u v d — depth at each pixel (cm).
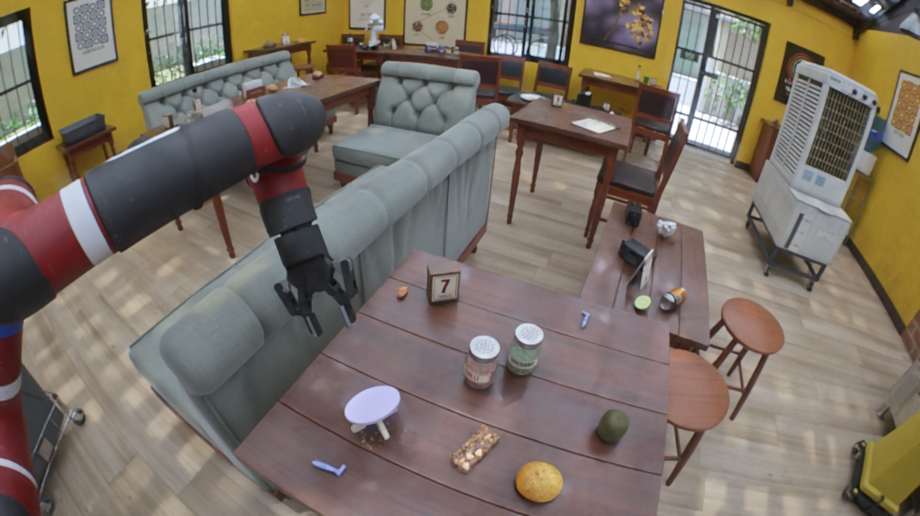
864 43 238.0
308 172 318.5
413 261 103.1
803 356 163.2
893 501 64.0
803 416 130.5
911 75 161.3
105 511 83.4
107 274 191.7
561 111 242.5
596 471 56.6
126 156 29.5
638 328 85.5
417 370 74.3
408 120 289.5
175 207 33.5
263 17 416.0
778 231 213.2
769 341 117.1
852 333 174.1
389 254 126.7
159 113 255.2
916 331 145.4
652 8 375.2
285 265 56.0
